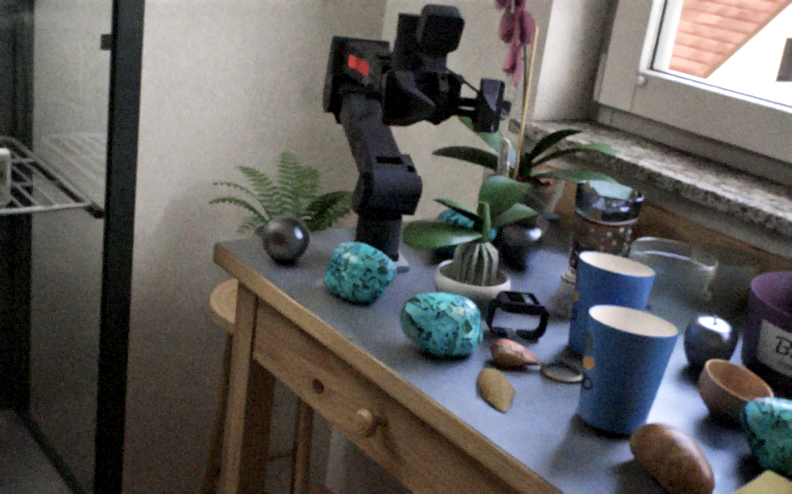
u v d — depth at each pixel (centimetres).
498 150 149.5
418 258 140.9
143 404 197.6
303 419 177.4
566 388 108.1
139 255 185.5
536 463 92.5
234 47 182.6
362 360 110.8
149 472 204.3
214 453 187.5
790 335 111.6
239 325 139.2
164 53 174.7
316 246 139.9
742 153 154.9
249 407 141.1
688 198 143.9
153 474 205.1
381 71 123.7
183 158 184.1
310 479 233.4
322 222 173.0
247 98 187.9
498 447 94.6
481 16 178.5
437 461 107.5
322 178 205.1
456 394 103.4
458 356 110.8
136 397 196.0
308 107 197.0
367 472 222.3
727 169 155.0
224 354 181.2
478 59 180.2
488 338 117.9
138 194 181.1
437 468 107.6
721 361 107.6
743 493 87.9
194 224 190.4
